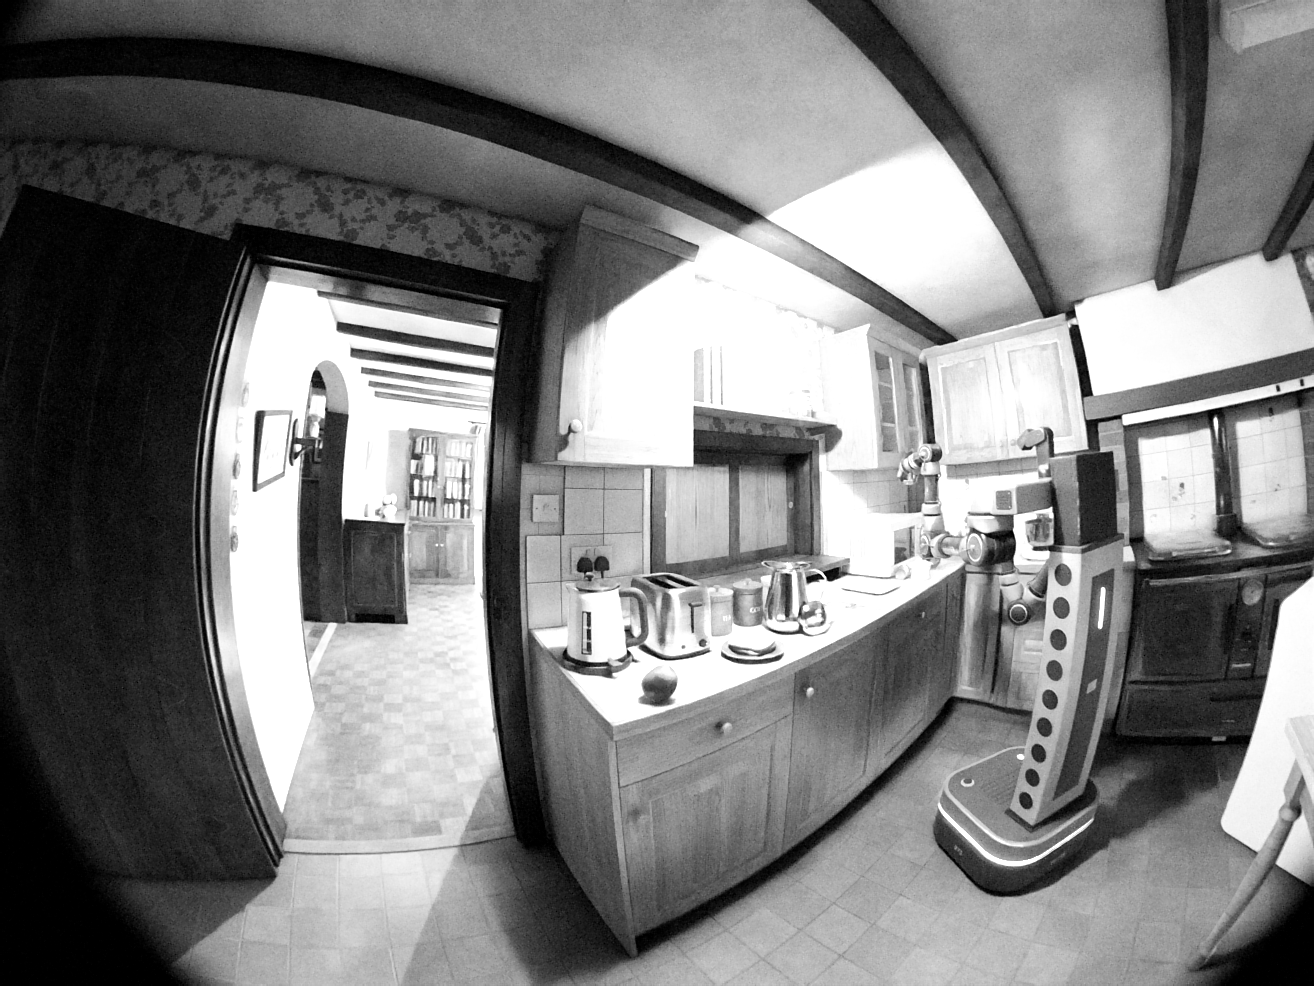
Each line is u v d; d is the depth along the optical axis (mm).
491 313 1336
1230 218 763
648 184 1092
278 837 393
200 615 494
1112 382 1567
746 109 901
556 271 1241
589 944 476
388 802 838
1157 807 425
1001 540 930
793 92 837
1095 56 509
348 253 938
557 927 518
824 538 2015
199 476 582
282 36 427
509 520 1139
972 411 2134
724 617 1149
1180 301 1247
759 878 772
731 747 796
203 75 352
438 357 2892
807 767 940
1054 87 642
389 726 1334
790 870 795
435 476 4423
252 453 984
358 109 718
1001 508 895
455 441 4885
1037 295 1629
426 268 1094
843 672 1093
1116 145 734
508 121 829
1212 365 1095
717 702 771
